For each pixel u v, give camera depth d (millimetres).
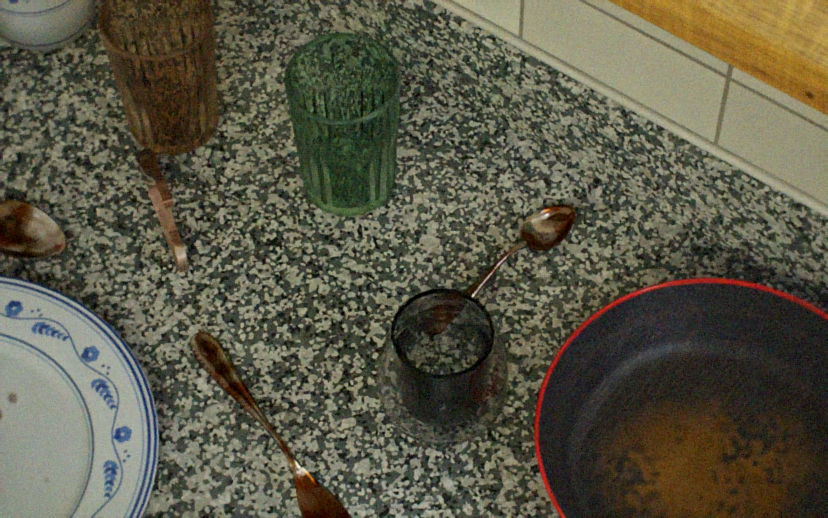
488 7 1273
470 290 1256
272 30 1390
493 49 1280
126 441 1185
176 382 1227
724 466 1186
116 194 1309
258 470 1191
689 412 1208
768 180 1210
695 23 805
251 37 1386
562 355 1182
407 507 1177
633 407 1210
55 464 1187
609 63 1234
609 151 1280
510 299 1260
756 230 1240
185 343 1243
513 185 1312
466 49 1300
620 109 1246
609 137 1269
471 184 1312
